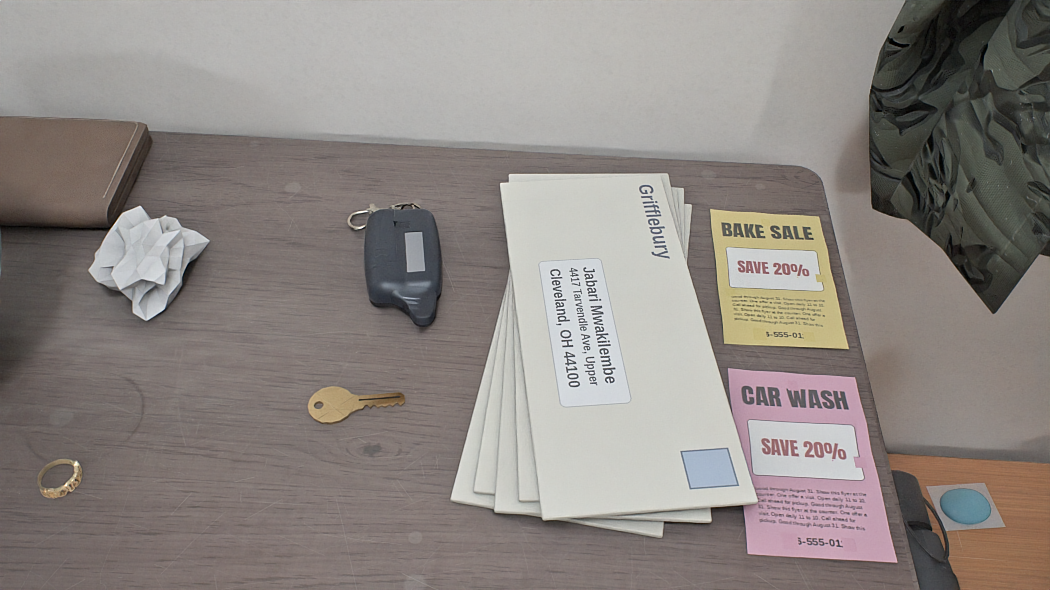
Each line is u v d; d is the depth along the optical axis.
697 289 0.573
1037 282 0.754
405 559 0.451
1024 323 0.790
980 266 0.503
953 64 0.541
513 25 0.611
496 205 0.619
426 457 0.489
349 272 0.576
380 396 0.512
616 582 0.446
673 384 0.506
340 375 0.524
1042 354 0.818
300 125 0.680
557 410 0.493
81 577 0.443
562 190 0.608
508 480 0.471
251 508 0.468
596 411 0.493
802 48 0.611
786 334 0.548
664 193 0.608
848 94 0.635
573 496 0.459
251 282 0.569
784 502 0.474
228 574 0.445
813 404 0.516
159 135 0.659
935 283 0.762
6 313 0.549
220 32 0.627
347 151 0.652
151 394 0.513
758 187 0.636
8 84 0.669
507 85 0.645
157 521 0.462
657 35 0.610
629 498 0.459
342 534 0.460
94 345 0.534
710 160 0.682
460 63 0.634
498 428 0.495
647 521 0.464
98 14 0.623
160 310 0.547
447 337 0.543
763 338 0.547
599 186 0.611
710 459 0.475
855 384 0.525
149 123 0.687
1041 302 0.771
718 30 0.605
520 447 0.481
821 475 0.486
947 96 0.551
